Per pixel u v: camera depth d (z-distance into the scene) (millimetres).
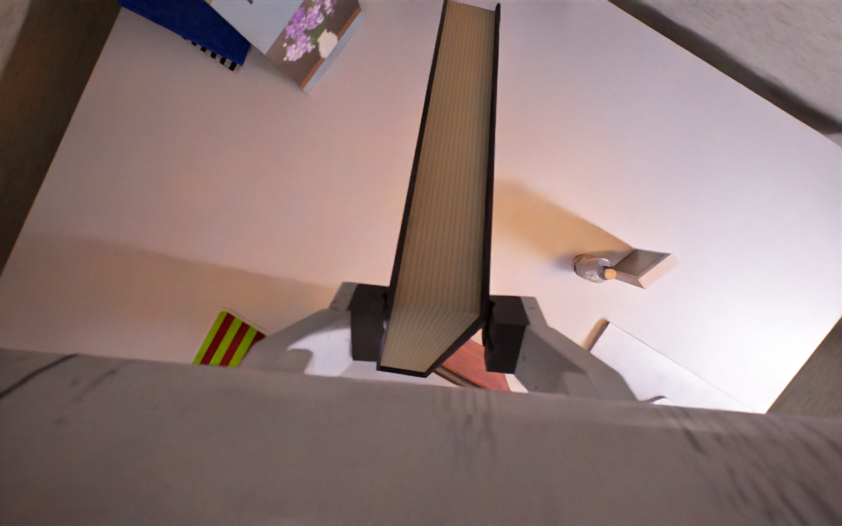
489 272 106
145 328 633
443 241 112
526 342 91
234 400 53
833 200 553
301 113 580
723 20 598
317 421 51
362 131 578
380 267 600
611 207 571
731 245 568
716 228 567
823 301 570
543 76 555
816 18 516
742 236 566
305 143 585
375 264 600
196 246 612
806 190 554
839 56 547
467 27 171
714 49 660
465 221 117
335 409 53
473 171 128
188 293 622
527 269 588
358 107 574
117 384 55
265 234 604
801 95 646
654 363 585
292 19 432
